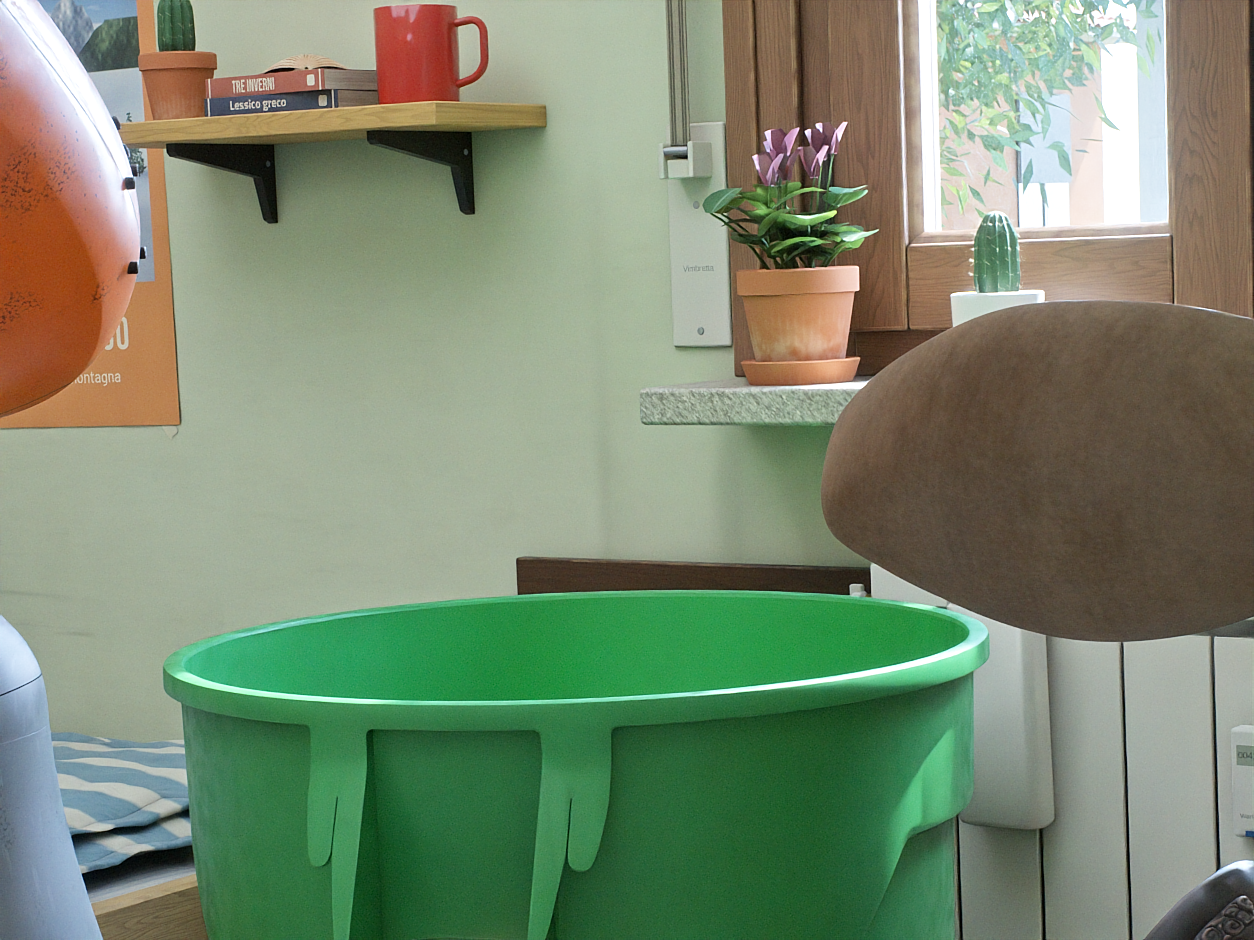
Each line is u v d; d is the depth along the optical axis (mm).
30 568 3400
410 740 2000
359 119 2849
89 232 1155
